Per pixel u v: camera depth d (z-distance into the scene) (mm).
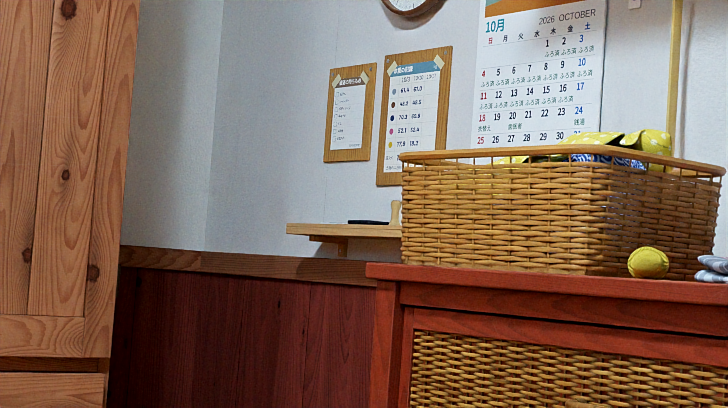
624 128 1956
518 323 1461
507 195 1488
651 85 1921
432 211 1595
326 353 2511
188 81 2924
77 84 2155
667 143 1545
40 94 2113
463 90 2267
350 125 2519
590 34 2019
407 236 1630
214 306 2872
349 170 2520
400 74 2405
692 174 1590
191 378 2920
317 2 2667
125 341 2814
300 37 2706
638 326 1308
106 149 2181
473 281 1486
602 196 1403
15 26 2086
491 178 1511
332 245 2542
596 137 1476
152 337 2856
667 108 1830
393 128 2407
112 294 2188
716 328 1231
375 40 2491
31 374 2098
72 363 2168
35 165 2108
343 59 2572
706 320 1241
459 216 1556
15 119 2086
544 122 2083
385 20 2471
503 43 2180
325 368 2509
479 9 2252
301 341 2584
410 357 1610
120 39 2198
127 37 2206
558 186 1426
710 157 1821
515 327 1464
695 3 1869
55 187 2130
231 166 2885
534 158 1543
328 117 2584
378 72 2473
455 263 1559
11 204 2081
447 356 1566
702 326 1244
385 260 2401
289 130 2707
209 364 2866
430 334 1595
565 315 1391
